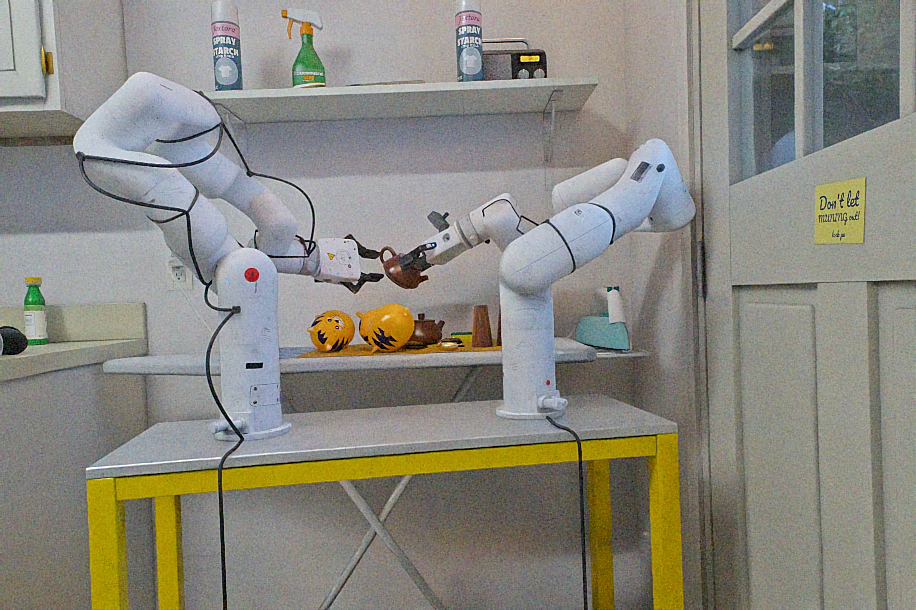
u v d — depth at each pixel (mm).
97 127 1003
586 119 1726
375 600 1772
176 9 1725
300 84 1594
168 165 989
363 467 969
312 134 1733
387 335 1357
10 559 1227
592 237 1042
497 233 1388
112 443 1581
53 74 1430
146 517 1736
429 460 984
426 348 1470
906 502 709
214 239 1032
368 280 1502
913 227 672
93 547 911
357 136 1732
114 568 916
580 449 978
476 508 1762
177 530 1212
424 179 1734
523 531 1763
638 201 1109
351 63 1726
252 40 1726
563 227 1045
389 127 1730
